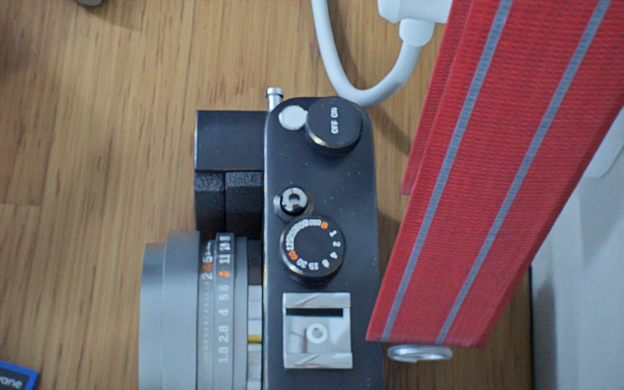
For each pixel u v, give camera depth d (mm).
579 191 389
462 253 222
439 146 188
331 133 379
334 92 475
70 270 438
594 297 362
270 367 353
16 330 428
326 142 378
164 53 480
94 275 438
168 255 377
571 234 395
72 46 479
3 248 441
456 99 176
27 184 452
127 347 427
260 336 366
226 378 365
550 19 156
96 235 445
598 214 365
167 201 452
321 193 378
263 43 484
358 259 369
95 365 423
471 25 159
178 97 471
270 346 356
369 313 362
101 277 438
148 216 449
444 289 238
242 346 366
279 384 351
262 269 384
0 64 474
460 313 250
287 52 482
